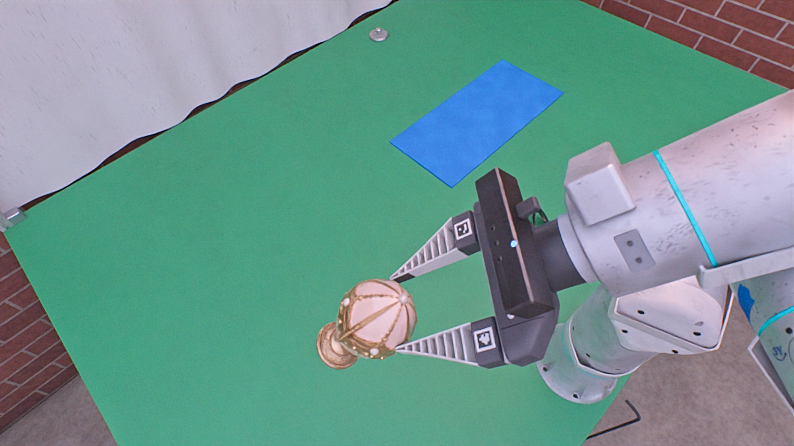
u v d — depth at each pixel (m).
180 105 1.264
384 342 0.439
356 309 0.444
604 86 1.327
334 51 1.459
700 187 0.283
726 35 1.744
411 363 0.877
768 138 0.267
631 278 0.318
